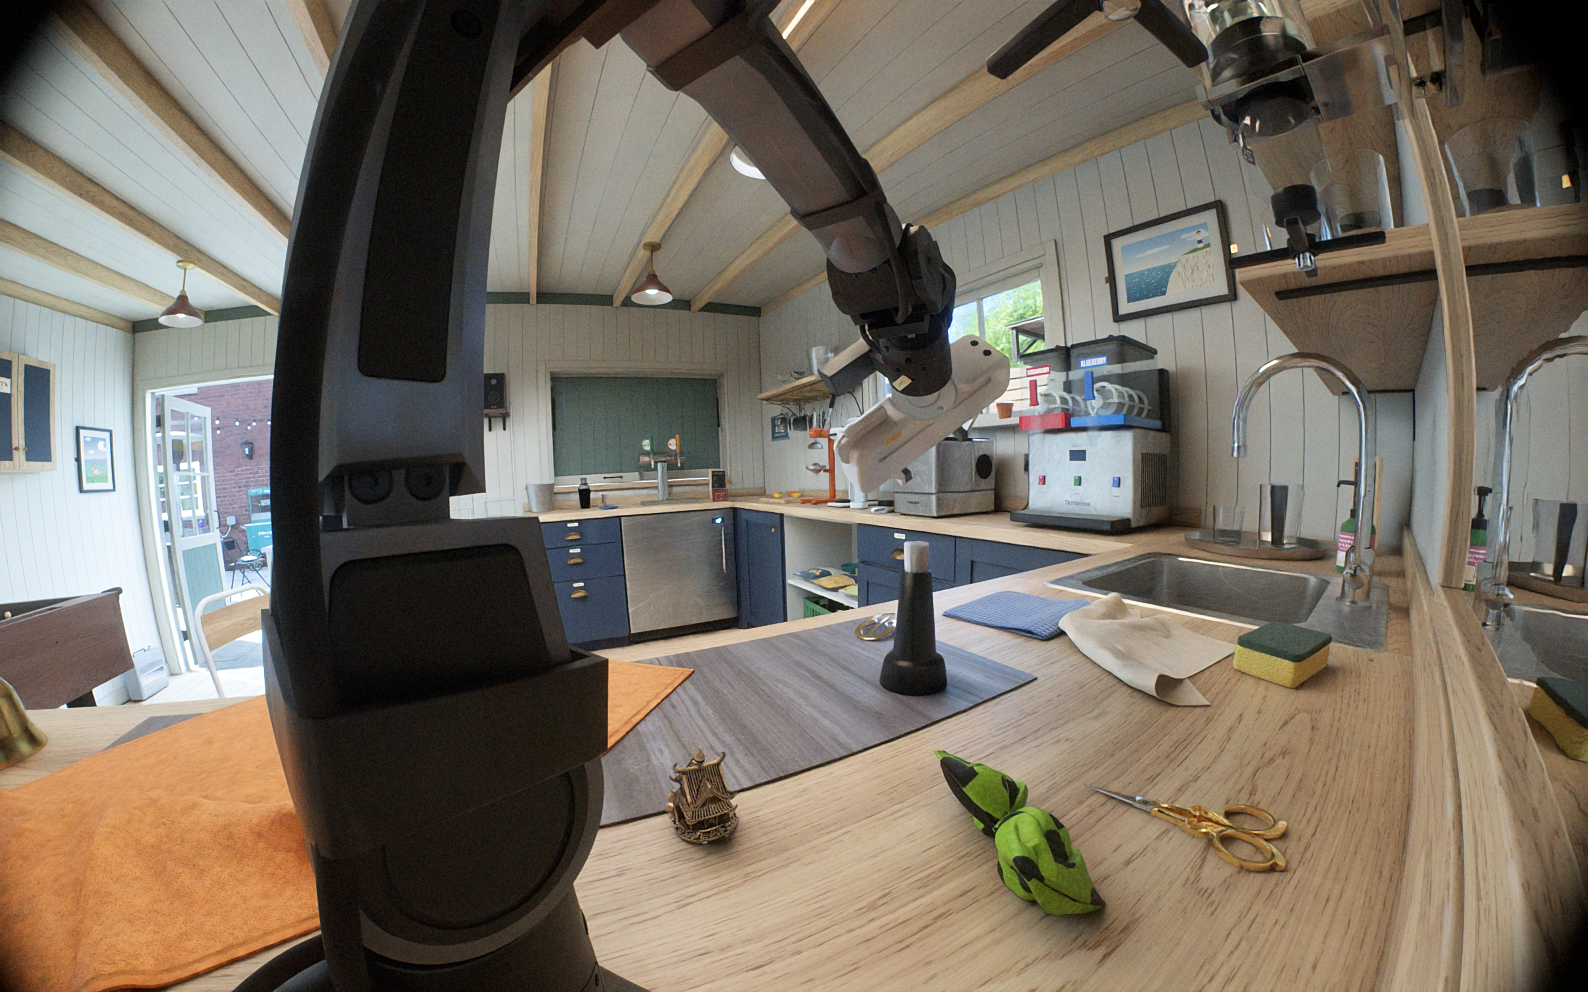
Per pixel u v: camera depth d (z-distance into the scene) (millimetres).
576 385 3458
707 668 467
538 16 104
